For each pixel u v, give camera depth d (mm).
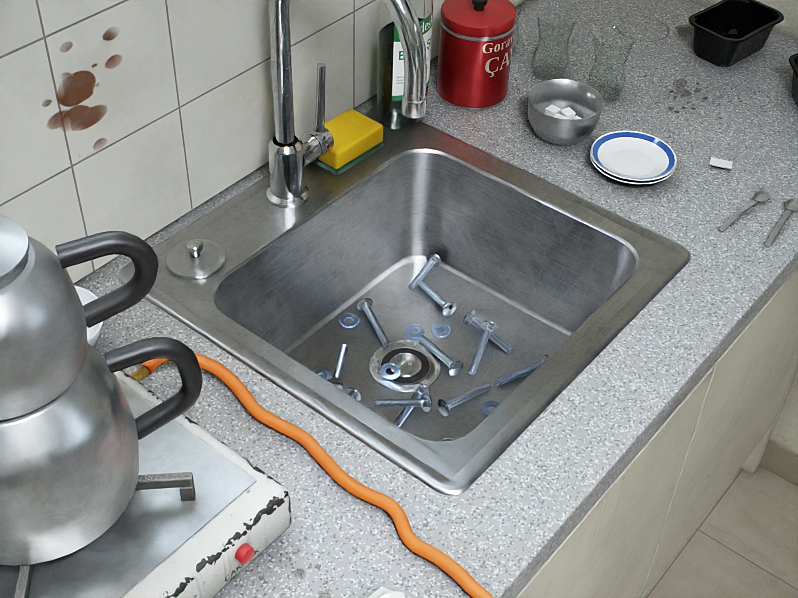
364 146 1409
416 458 1060
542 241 1398
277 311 1357
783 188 1401
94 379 831
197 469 962
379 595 913
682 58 1635
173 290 1228
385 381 1367
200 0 1185
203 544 907
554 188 1383
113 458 841
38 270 749
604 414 1111
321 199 1358
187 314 1198
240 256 1274
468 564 976
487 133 1477
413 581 962
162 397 1113
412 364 1387
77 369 791
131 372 1138
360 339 1422
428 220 1507
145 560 892
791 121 1516
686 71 1608
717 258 1296
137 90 1172
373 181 1409
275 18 1187
